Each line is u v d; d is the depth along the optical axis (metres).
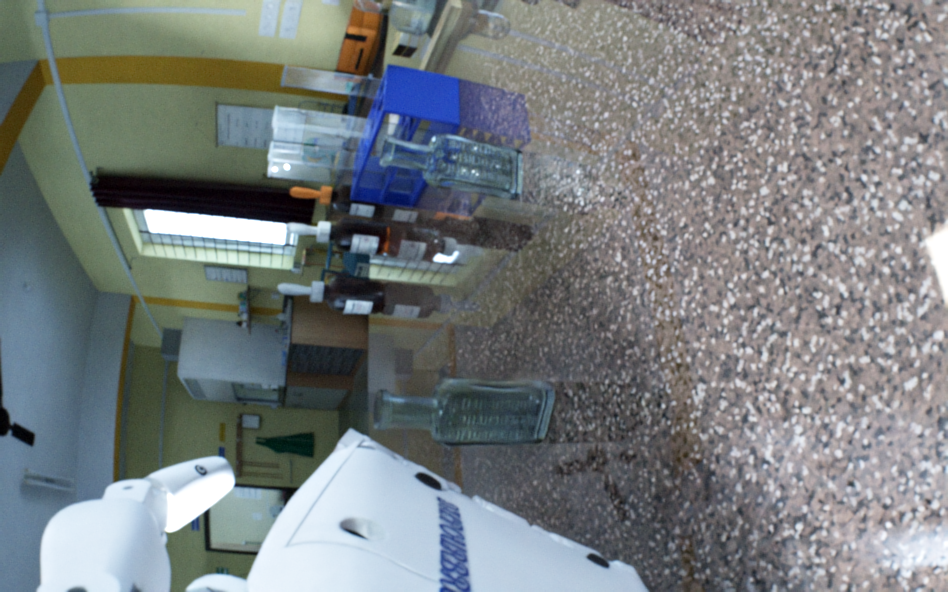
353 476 0.078
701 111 0.159
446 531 0.071
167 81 2.472
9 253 2.663
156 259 4.495
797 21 0.114
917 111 0.081
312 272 5.089
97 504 0.071
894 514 0.081
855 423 0.098
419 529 0.068
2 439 2.525
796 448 0.115
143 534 0.067
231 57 2.432
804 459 0.112
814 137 0.115
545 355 0.251
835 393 0.106
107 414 4.587
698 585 0.137
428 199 0.478
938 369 0.077
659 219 0.180
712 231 0.154
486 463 0.302
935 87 0.074
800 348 0.119
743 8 0.135
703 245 0.158
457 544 0.069
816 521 0.103
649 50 0.186
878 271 0.096
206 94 2.661
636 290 0.190
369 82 2.084
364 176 0.522
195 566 6.012
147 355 6.892
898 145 0.088
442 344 0.399
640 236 0.190
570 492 0.216
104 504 0.072
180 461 6.548
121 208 3.369
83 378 4.575
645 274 0.186
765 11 0.126
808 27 0.111
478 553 0.070
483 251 0.338
